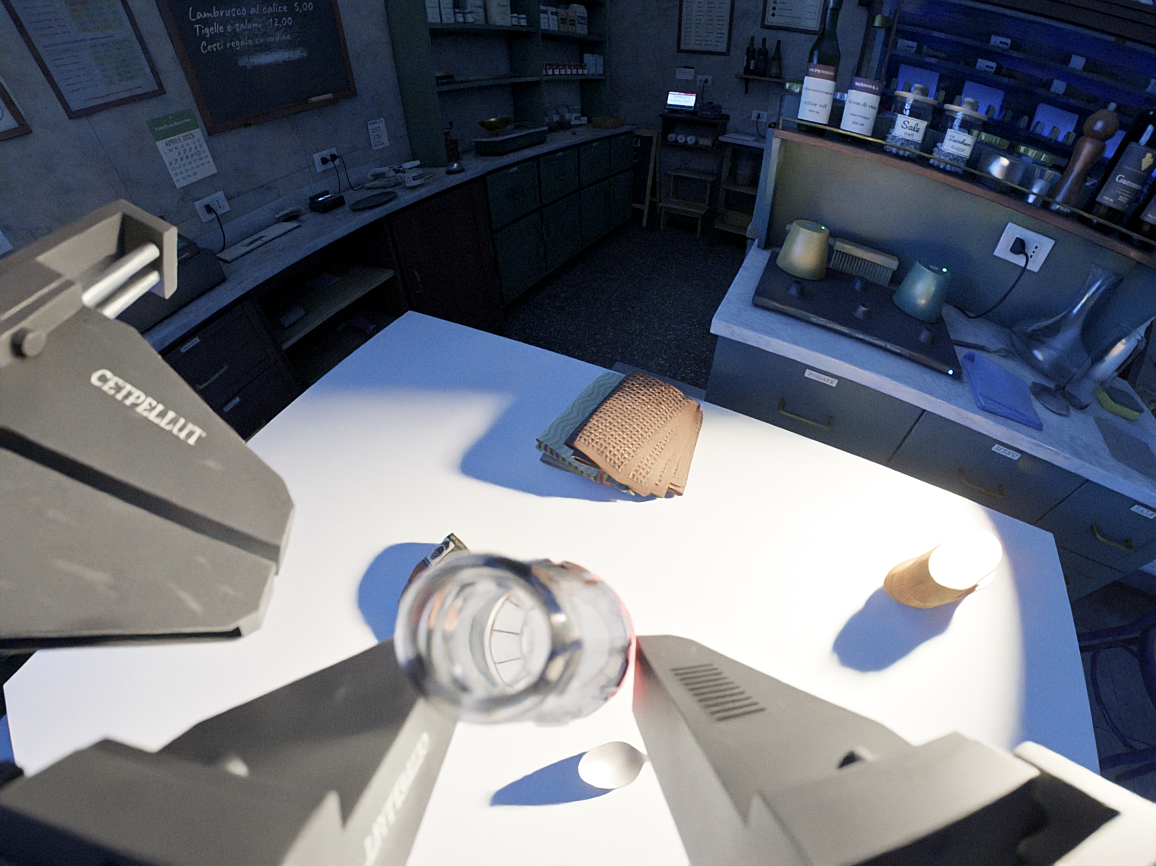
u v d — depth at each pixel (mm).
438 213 1451
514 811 259
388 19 1239
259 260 978
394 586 406
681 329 2235
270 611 369
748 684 72
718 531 456
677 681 76
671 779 61
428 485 503
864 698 309
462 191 1504
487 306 1965
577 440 492
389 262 1389
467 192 1530
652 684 82
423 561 407
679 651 92
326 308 1234
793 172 789
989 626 335
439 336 735
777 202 857
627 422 510
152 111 733
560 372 653
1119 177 373
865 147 609
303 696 54
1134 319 463
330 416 592
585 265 2812
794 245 728
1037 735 244
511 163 1821
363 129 1447
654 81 2741
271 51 939
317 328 1595
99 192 701
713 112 2530
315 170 1347
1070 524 511
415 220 1361
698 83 2602
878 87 522
